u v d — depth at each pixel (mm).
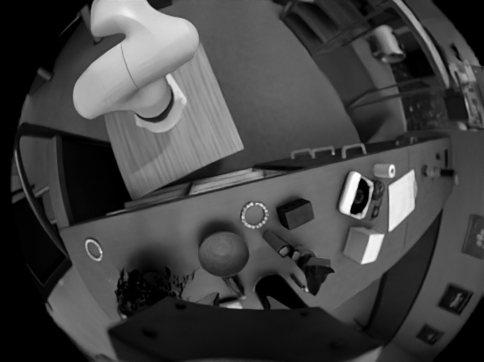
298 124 1269
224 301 463
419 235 840
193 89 548
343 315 2255
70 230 294
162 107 383
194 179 1092
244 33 1067
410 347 1197
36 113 428
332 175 529
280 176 477
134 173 516
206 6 927
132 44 159
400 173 662
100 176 576
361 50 1439
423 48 440
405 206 701
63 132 351
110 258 349
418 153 726
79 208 378
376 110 1534
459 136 947
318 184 515
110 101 200
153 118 402
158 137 532
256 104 1162
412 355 975
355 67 1414
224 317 79
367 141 1509
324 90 1315
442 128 2464
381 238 513
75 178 378
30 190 142
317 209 523
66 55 471
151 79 230
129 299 245
